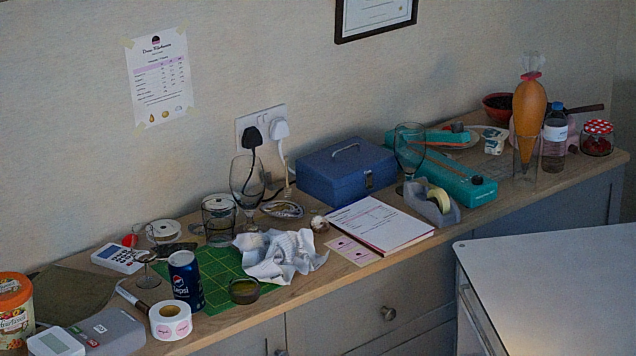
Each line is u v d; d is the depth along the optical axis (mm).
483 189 2447
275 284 2196
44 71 2154
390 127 2804
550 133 2554
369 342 2350
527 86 2414
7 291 2003
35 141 2197
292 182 2597
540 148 2658
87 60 2203
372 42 2659
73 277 2247
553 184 2554
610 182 2692
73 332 2002
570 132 2662
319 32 2546
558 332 1893
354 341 2325
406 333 2416
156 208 2442
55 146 2229
